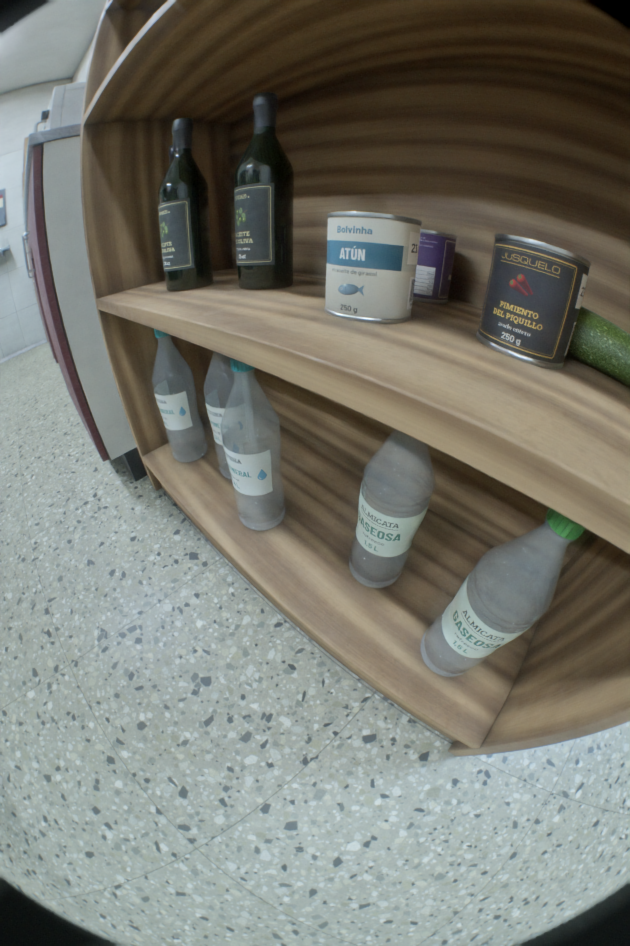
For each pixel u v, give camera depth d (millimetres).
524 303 167
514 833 172
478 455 124
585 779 205
